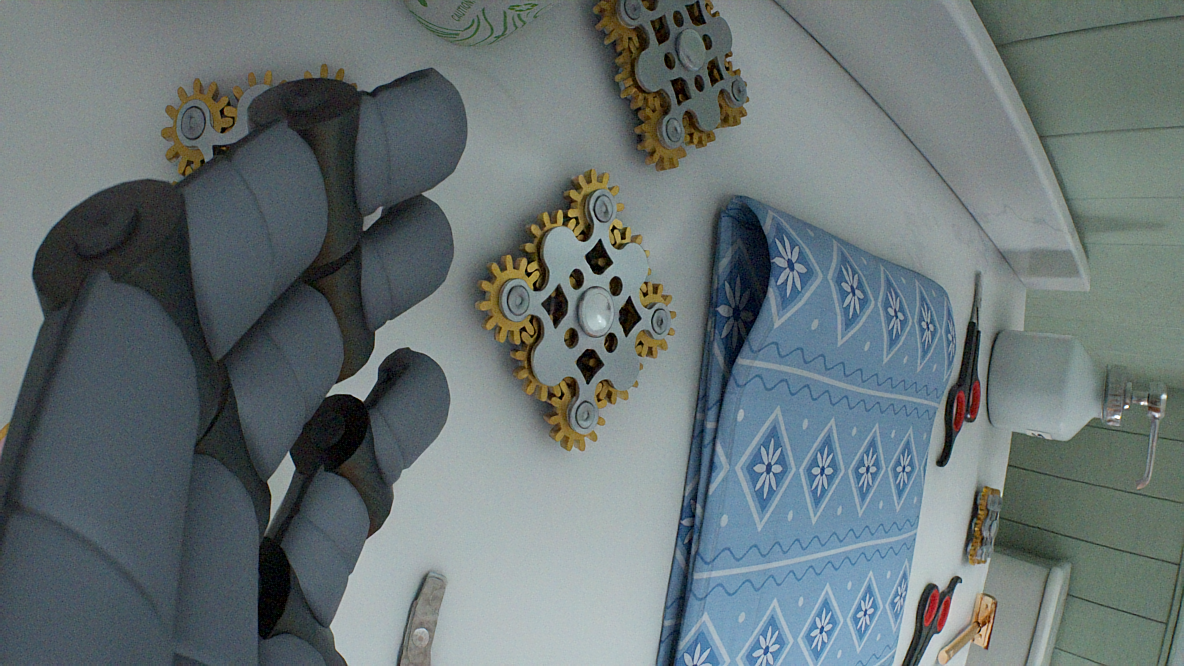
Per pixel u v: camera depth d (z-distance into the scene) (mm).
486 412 166
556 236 159
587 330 163
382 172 50
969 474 378
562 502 181
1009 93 222
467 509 163
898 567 296
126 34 102
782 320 196
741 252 210
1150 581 630
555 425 171
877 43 225
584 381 166
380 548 149
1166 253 304
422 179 55
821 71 247
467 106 159
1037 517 890
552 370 160
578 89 178
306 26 131
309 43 132
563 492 181
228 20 119
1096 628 710
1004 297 409
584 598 187
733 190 216
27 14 82
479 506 166
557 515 180
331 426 65
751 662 222
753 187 223
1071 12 176
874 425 267
